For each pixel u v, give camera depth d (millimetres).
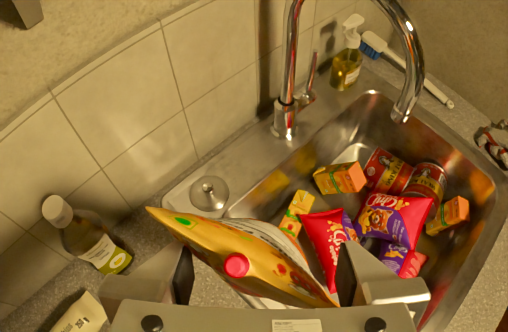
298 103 599
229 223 179
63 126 352
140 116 442
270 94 657
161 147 517
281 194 695
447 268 557
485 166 594
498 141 574
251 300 478
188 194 577
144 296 98
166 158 544
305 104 608
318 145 685
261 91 627
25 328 436
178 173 597
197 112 529
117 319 81
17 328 434
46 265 462
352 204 749
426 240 693
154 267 119
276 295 125
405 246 592
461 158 622
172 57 417
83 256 398
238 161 612
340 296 131
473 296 459
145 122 457
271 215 726
